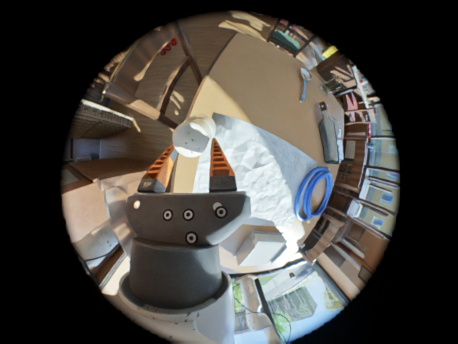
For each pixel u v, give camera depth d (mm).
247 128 210
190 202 54
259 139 221
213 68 147
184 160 211
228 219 52
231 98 184
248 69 157
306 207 292
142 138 737
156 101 645
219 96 179
